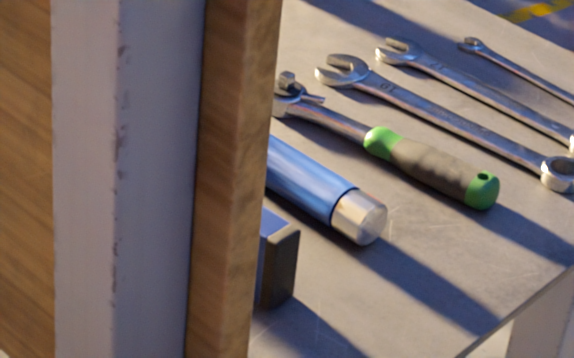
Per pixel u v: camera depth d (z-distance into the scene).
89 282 0.487
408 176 0.874
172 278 0.502
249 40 0.439
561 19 2.982
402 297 0.764
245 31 0.437
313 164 0.816
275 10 0.442
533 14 2.984
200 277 0.508
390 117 0.937
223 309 0.506
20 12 0.528
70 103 0.451
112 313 0.484
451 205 0.852
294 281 0.744
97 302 0.488
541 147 0.929
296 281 0.764
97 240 0.472
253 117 0.461
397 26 1.061
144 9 0.419
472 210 0.850
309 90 0.955
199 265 0.505
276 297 0.735
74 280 0.494
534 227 0.843
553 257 0.817
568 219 0.856
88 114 0.446
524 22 2.943
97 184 0.458
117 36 0.418
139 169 0.455
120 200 0.455
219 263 0.496
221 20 0.443
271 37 0.448
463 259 0.803
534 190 0.880
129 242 0.469
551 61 1.044
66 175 0.470
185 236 0.496
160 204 0.474
